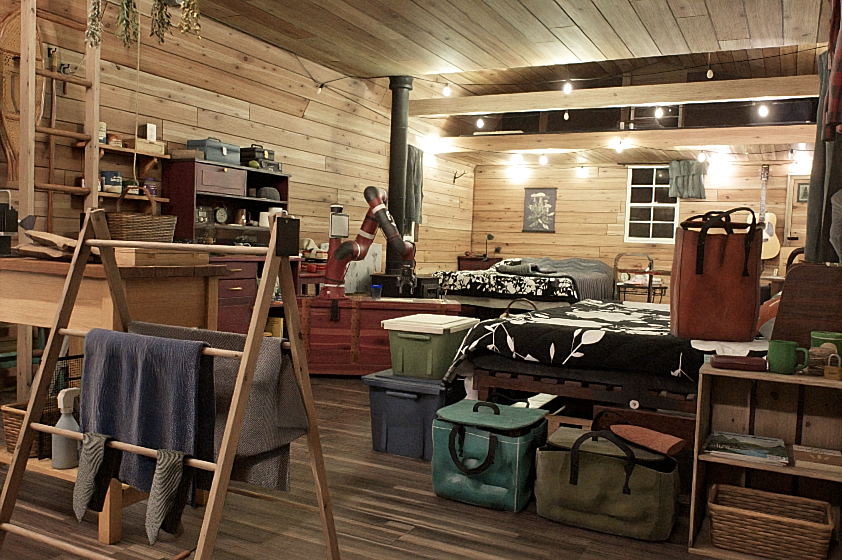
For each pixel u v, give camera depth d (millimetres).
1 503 1663
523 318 3114
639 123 8067
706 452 2195
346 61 5838
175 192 4790
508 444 2432
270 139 5825
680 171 8194
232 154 5094
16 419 2363
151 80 4725
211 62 5065
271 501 1891
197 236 5160
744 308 2579
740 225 2690
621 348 2607
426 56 5586
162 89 4811
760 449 2194
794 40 4799
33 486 2518
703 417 2262
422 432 2989
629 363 2589
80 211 4312
